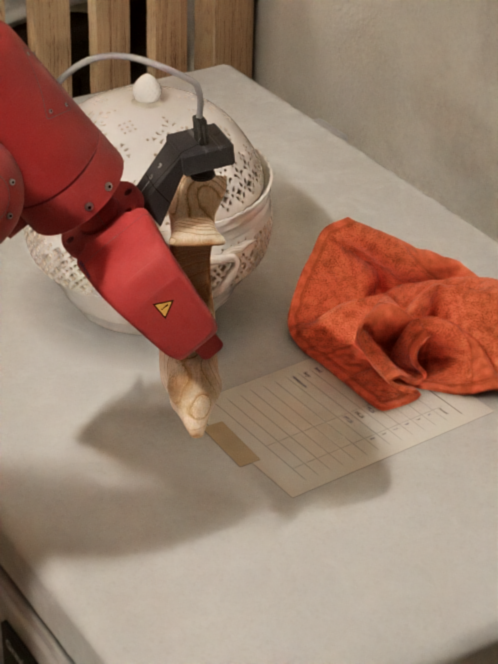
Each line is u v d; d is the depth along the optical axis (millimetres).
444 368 1396
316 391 1373
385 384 1378
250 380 1385
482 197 1780
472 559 1194
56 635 1182
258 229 1403
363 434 1322
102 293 1005
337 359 1408
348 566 1184
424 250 1477
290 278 1532
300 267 1550
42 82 986
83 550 1191
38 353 1412
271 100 1874
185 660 1098
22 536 1207
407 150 1871
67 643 1166
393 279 1499
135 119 1366
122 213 1059
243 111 1846
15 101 970
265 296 1503
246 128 1808
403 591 1162
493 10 1672
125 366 1398
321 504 1244
